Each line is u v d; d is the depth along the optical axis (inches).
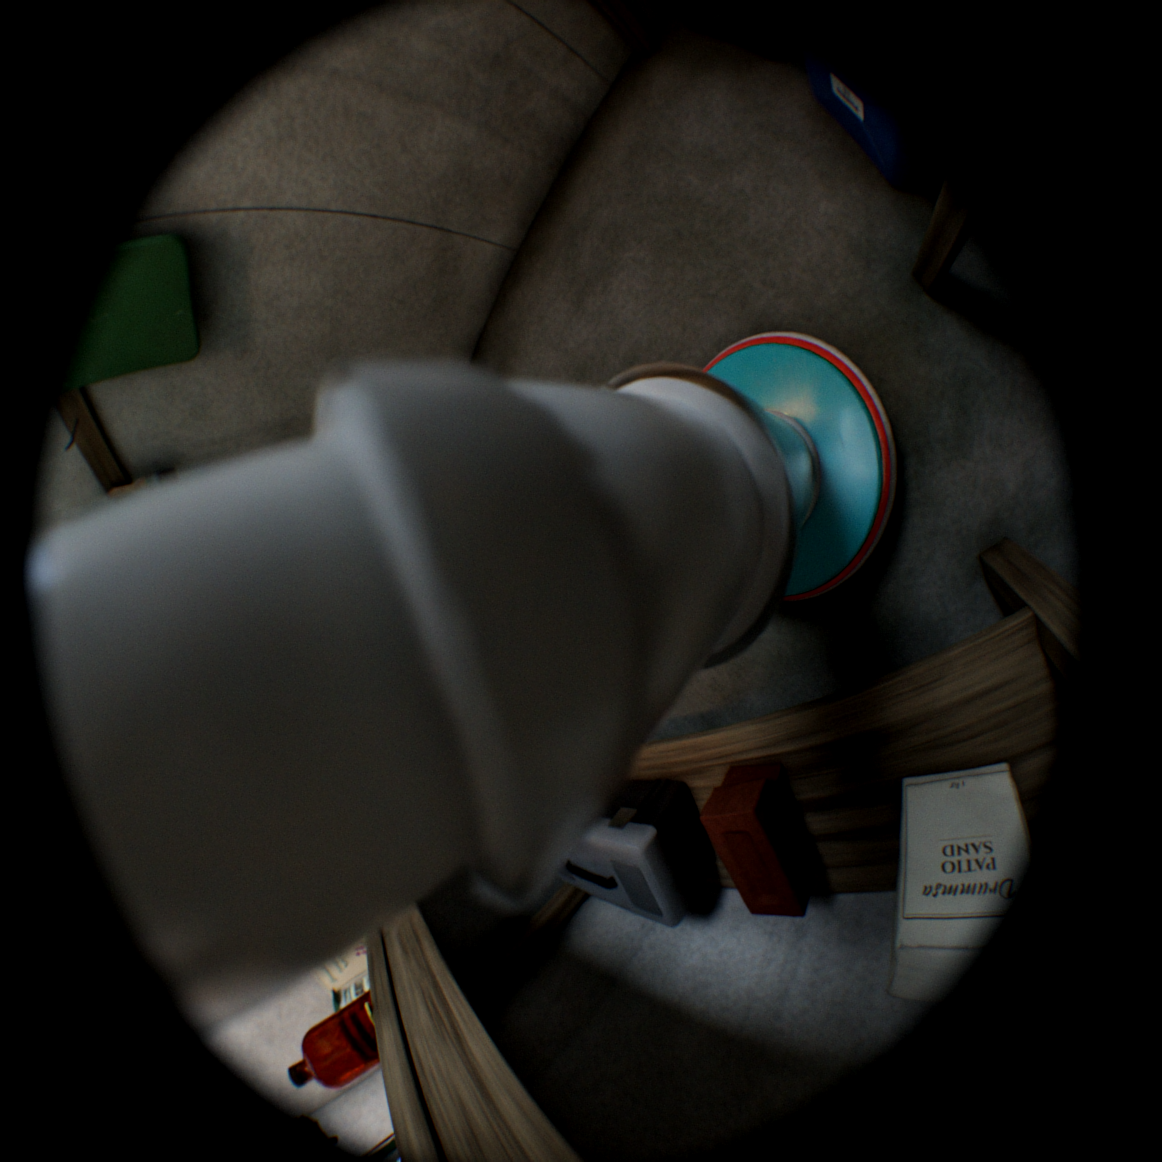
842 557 14.84
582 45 13.05
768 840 13.93
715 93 12.84
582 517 2.13
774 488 5.39
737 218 16.64
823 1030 8.75
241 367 22.50
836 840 15.17
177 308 12.42
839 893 15.16
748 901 15.51
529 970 26.27
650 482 3.11
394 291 27.60
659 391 6.47
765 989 13.61
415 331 33.45
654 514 2.96
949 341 10.15
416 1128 3.67
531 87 15.59
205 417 22.98
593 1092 11.99
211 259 13.42
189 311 13.31
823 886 16.10
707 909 23.39
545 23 10.83
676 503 3.29
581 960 25.05
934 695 10.31
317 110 10.28
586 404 3.31
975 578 12.14
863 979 9.67
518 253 31.29
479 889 30.94
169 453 21.93
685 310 22.02
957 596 13.27
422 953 12.36
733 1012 13.43
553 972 24.89
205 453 25.78
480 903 30.29
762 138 12.73
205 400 21.74
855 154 9.36
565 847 2.14
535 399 2.89
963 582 12.83
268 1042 12.33
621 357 27.29
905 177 7.49
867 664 18.89
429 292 30.10
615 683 2.15
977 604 12.22
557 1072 14.32
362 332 29.30
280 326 22.49
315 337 26.07
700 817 17.01
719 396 5.82
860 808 13.84
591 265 26.08
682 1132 7.48
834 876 15.41
